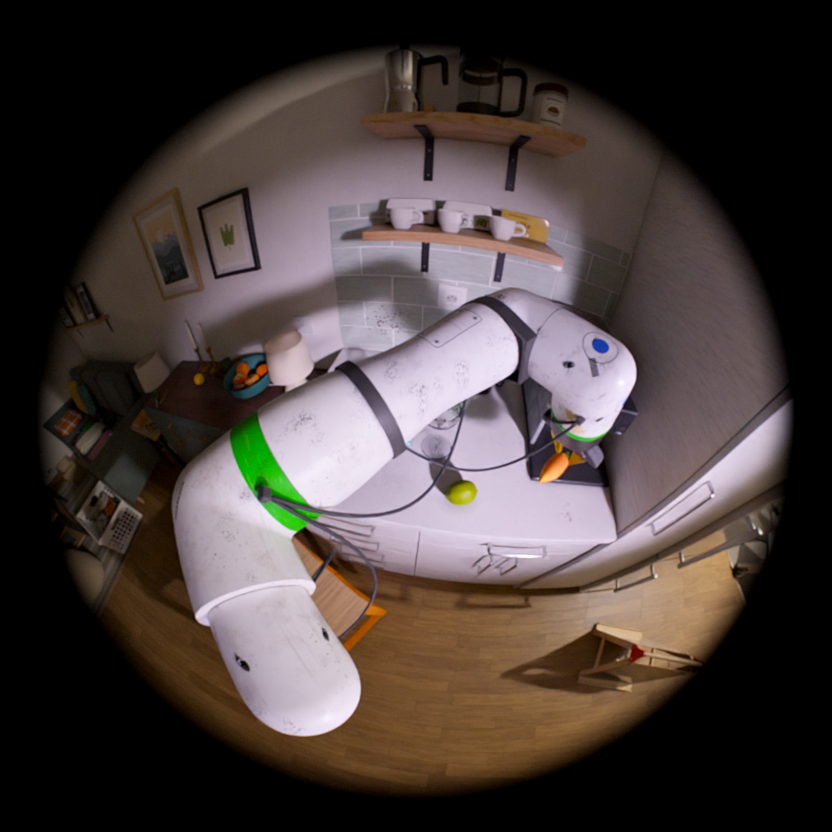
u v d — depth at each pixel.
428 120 0.288
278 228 0.666
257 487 0.193
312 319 0.945
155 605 0.871
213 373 1.080
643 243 0.450
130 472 1.172
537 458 0.687
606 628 0.937
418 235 0.505
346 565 1.301
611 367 0.224
